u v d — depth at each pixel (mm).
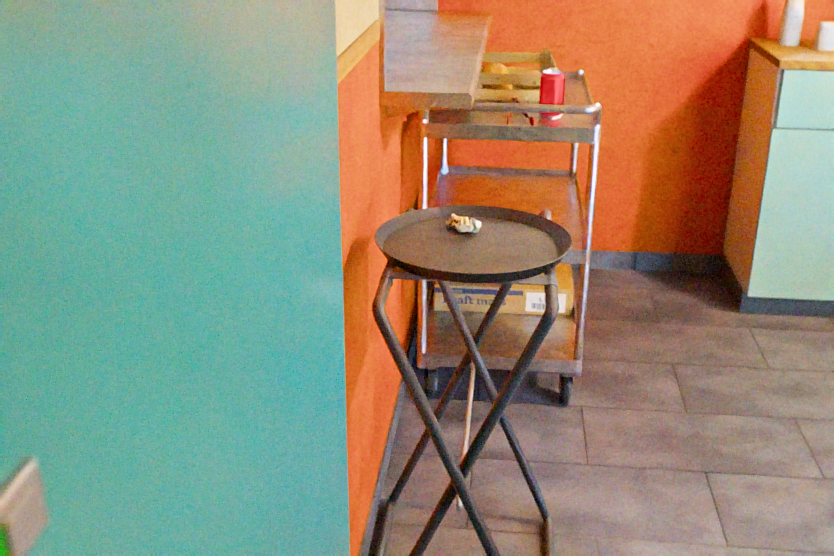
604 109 3509
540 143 3583
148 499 644
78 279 524
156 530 662
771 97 3062
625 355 3059
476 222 1801
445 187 3106
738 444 2577
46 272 487
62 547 518
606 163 3586
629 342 3145
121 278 583
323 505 1303
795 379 2916
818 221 3138
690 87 3447
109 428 574
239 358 853
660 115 3497
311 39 1094
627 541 2197
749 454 2533
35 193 472
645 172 3584
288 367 1052
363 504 2092
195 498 745
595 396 2815
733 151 3519
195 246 719
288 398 1058
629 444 2576
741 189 3408
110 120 556
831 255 3177
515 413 2723
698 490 2382
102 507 569
